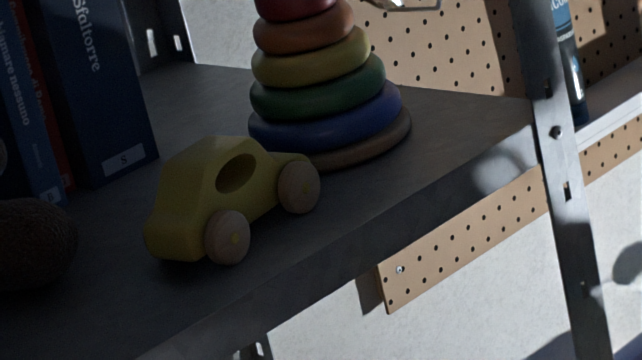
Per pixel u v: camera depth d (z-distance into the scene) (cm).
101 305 96.1
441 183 103.2
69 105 113.1
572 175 111.8
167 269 99.0
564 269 112.4
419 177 103.9
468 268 175.3
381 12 159.0
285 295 95.3
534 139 108.9
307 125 107.7
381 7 158.9
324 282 97.3
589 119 172.8
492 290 178.4
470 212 171.1
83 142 114.2
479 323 177.6
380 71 109.7
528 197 177.3
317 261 96.7
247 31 150.6
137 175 116.5
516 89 173.9
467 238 171.3
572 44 169.4
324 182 106.8
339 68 107.4
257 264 96.7
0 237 97.8
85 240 106.7
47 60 112.7
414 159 107.1
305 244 97.9
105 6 114.1
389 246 100.7
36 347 92.6
